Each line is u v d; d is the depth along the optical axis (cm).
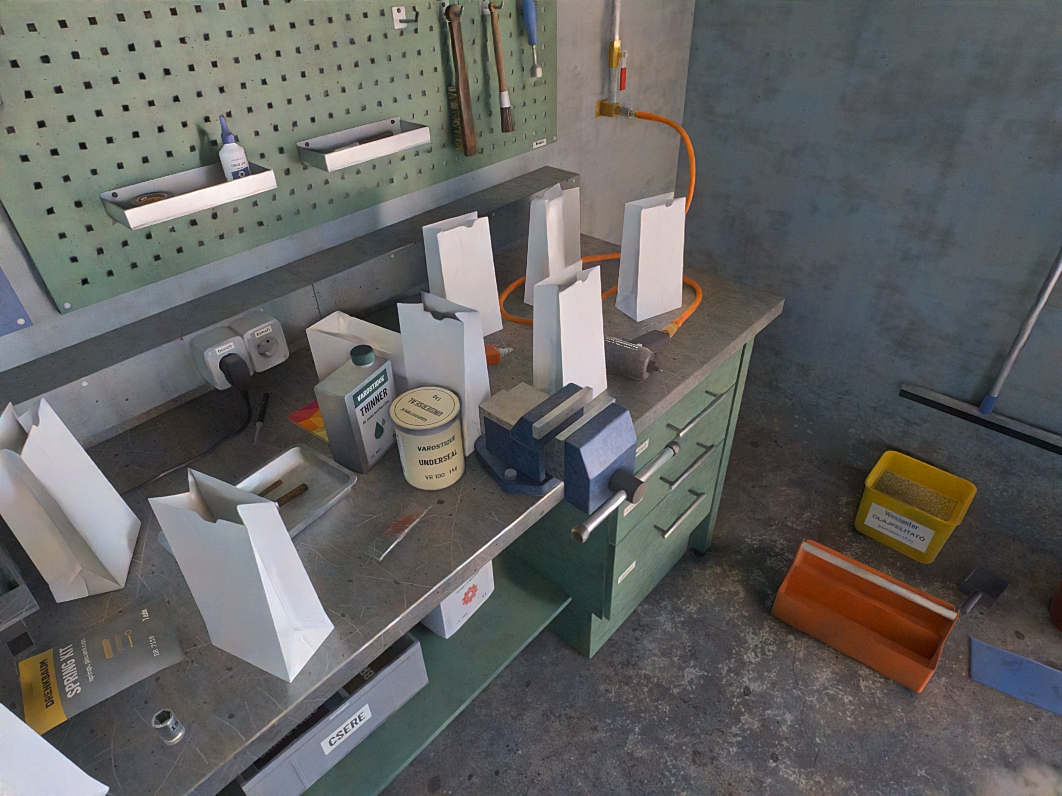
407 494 102.5
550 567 167.5
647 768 154.4
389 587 88.4
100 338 107.8
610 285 157.6
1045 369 179.3
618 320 144.1
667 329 135.0
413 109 135.0
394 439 111.2
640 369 121.8
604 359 120.4
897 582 182.5
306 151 118.1
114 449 112.8
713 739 159.2
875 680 170.3
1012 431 186.8
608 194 202.1
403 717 142.5
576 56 167.7
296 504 101.1
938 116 168.8
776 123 197.0
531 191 159.3
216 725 73.8
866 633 180.9
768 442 246.4
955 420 202.3
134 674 77.0
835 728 160.9
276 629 73.2
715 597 191.8
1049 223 163.6
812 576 185.2
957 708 163.9
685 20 196.5
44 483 77.3
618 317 145.2
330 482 104.9
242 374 109.4
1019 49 152.2
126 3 92.7
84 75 92.3
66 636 83.5
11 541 96.5
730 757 155.9
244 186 106.2
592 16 166.3
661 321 143.3
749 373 246.2
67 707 73.9
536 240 141.8
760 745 157.9
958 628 182.4
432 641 157.2
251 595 71.1
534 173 170.1
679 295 146.6
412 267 138.8
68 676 76.2
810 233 205.6
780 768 153.5
